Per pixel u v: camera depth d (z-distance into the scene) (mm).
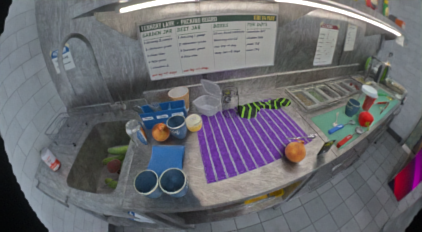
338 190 860
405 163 687
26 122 218
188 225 629
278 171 393
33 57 303
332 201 788
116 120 617
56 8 321
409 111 874
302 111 647
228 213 664
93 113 645
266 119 613
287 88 802
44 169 226
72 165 329
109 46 527
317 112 628
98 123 588
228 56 690
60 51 272
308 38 751
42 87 387
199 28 593
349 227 504
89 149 477
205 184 369
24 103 224
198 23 581
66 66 479
